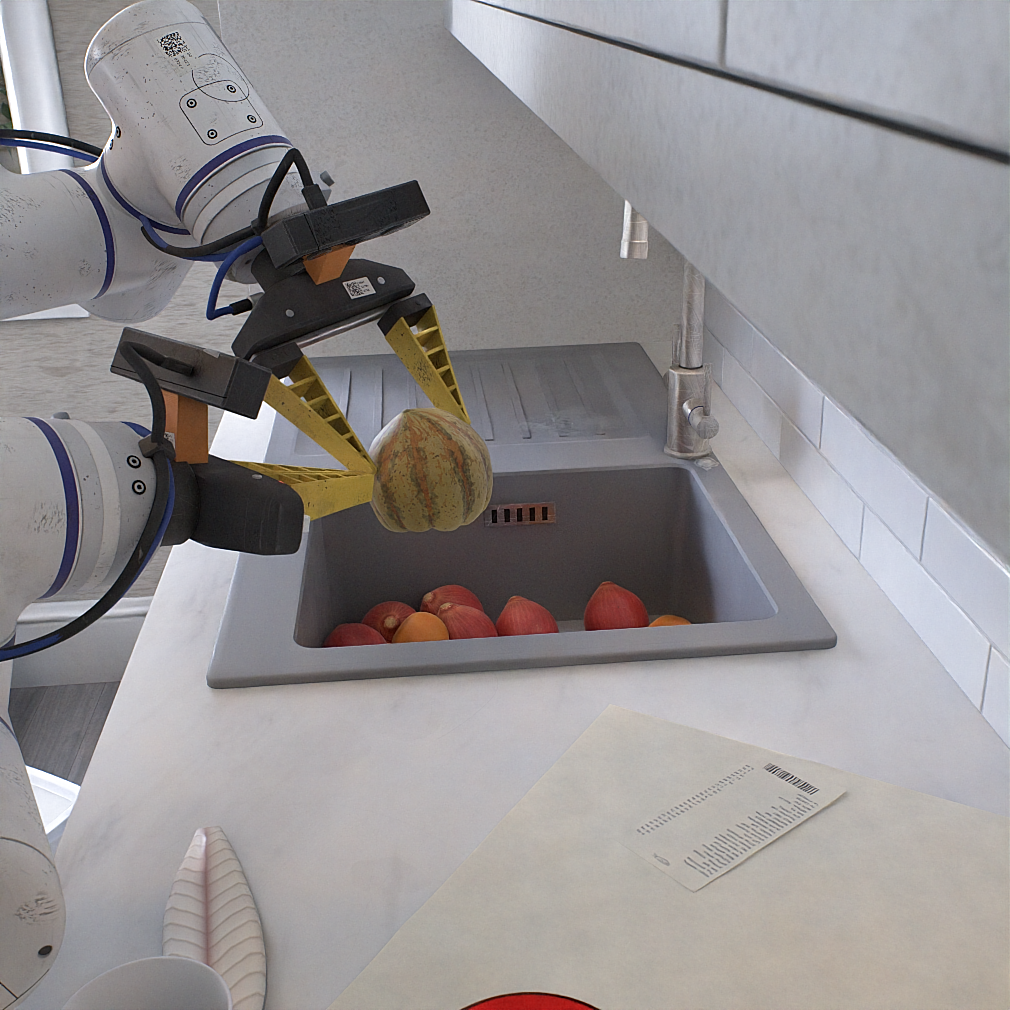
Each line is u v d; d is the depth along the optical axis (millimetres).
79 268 923
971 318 149
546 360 1764
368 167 1721
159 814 831
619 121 379
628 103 362
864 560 1135
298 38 1649
